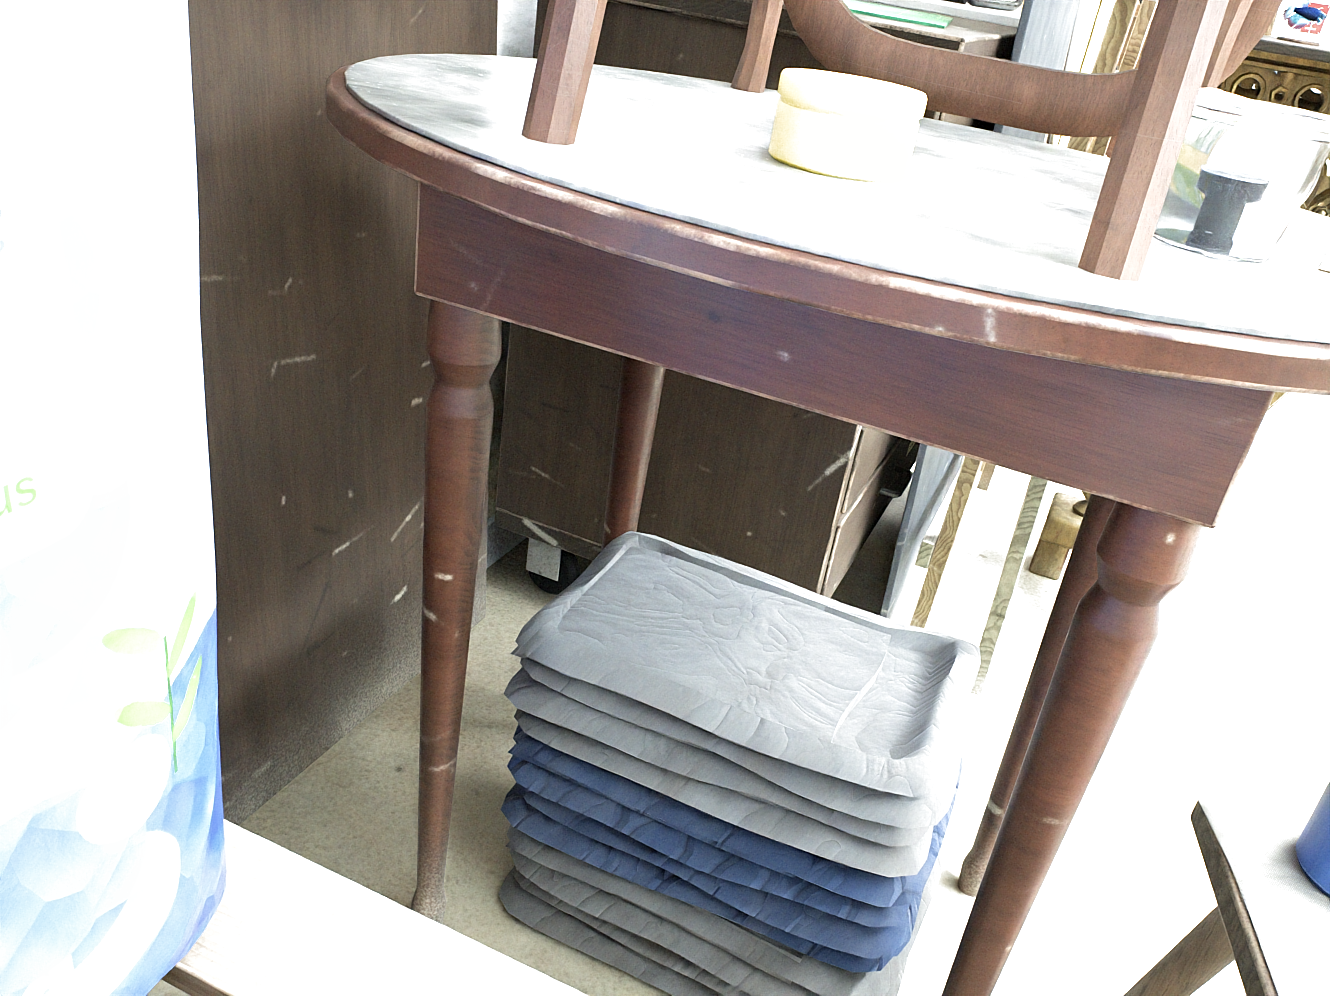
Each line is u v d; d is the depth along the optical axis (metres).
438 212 0.700
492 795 1.194
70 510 0.391
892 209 0.611
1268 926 0.726
